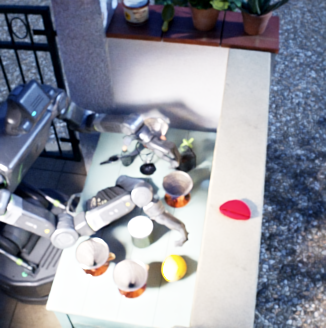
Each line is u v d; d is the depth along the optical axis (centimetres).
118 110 233.6
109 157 216.9
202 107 223.2
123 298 177.6
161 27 198.7
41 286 213.0
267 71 183.3
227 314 127.7
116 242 191.6
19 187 224.6
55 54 216.7
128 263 177.2
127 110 232.6
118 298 177.6
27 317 228.1
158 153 192.0
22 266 212.0
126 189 200.9
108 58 208.9
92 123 208.4
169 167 194.9
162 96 222.0
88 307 175.6
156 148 192.5
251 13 188.1
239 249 139.3
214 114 225.4
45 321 227.0
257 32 193.3
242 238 141.4
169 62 206.4
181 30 197.2
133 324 172.6
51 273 214.6
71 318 183.9
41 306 231.6
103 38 200.5
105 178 210.1
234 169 156.2
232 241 140.9
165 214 173.4
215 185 152.7
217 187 152.2
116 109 233.4
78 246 180.4
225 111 171.2
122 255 188.2
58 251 221.2
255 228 143.2
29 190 225.8
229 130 166.0
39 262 217.7
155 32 196.8
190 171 211.4
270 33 195.4
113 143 221.6
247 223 144.3
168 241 191.4
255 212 146.5
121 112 234.3
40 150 186.8
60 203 230.4
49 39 210.5
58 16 195.2
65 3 189.8
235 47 192.7
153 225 195.9
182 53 201.7
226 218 145.5
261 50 191.6
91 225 173.4
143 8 193.4
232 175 154.8
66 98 186.6
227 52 197.4
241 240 141.0
